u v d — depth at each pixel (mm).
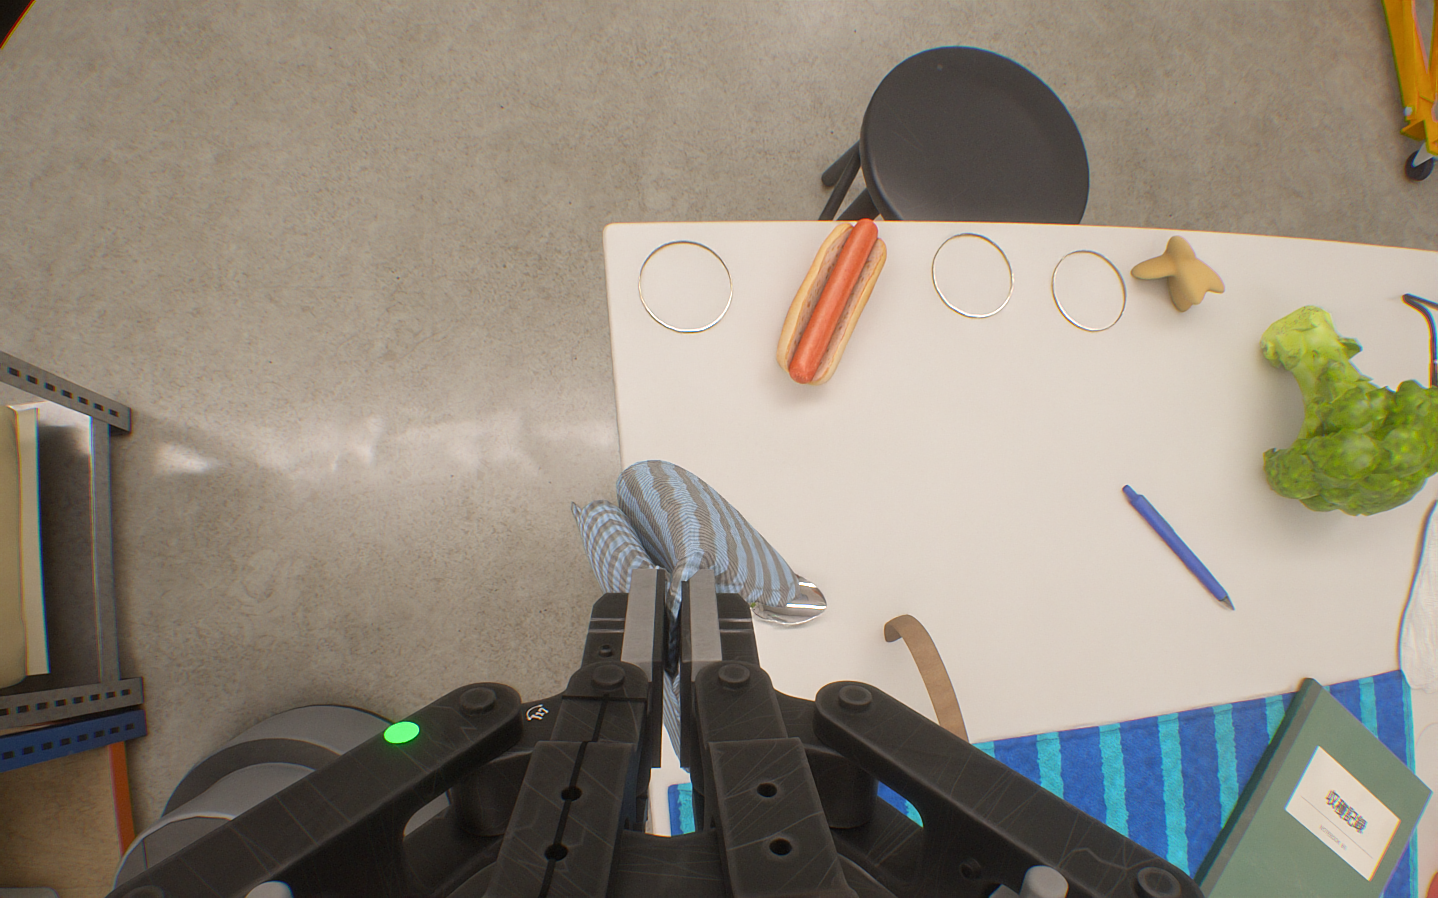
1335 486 575
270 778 935
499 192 1277
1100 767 604
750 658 138
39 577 965
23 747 845
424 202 1253
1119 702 615
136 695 1111
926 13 1441
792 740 102
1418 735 672
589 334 1291
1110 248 637
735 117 1358
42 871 997
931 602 591
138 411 1153
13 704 836
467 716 110
